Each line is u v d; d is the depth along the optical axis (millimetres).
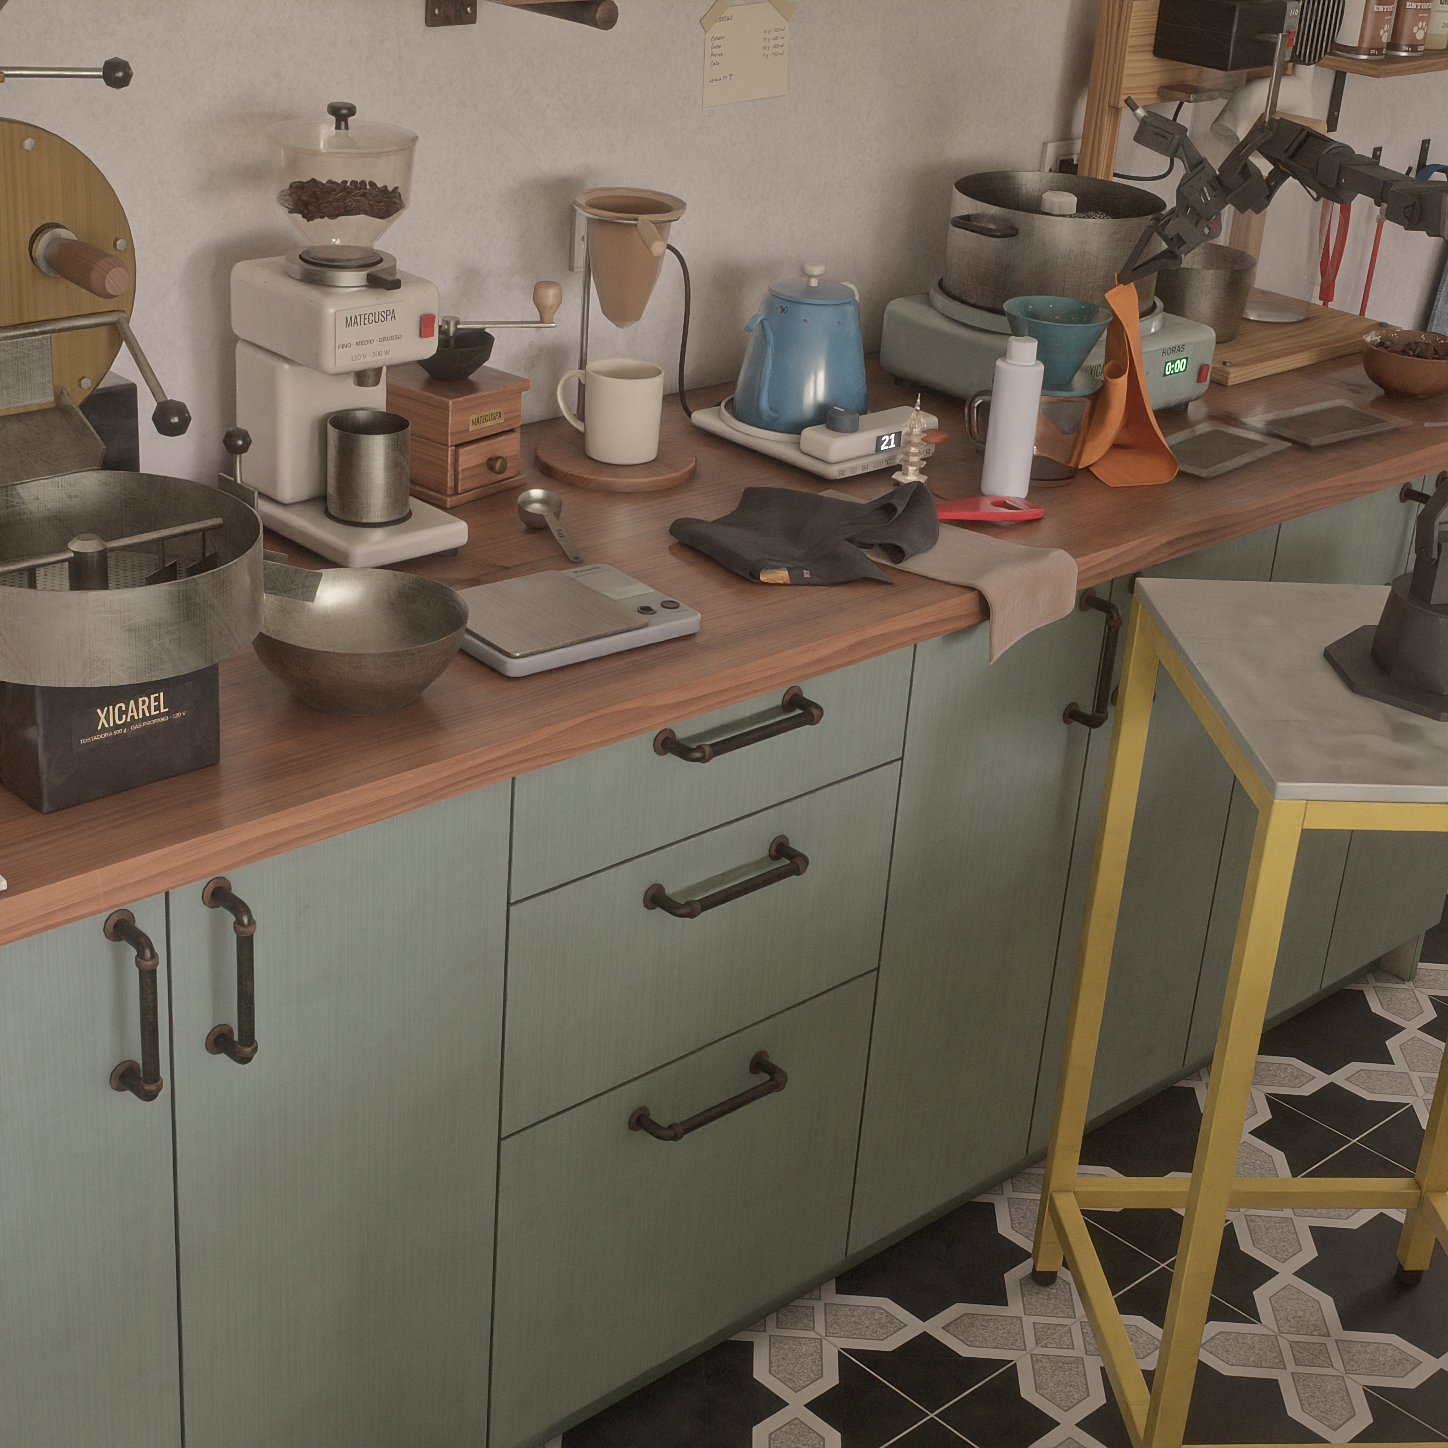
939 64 2887
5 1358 1811
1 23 2041
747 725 2165
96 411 1850
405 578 1991
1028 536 2401
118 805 1735
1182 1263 2206
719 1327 2478
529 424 2619
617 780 2067
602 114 2544
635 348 2698
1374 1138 3076
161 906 1763
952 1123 2661
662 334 2720
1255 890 2034
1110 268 2686
